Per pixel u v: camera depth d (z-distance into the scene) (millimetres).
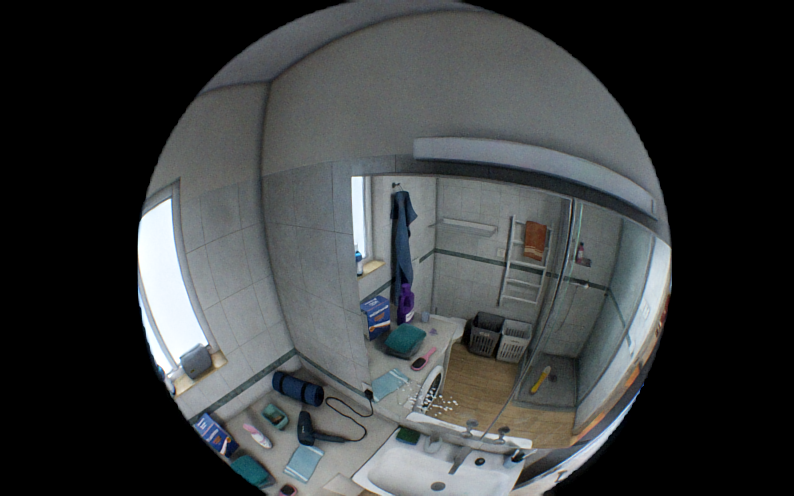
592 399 239
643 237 143
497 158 303
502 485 463
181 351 522
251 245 824
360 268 410
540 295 266
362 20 276
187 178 433
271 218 809
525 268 267
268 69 440
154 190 254
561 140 283
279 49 314
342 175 557
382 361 477
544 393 300
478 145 310
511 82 279
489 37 229
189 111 247
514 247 267
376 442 772
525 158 279
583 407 253
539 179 340
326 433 783
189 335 598
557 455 482
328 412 911
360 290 430
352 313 719
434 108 384
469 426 426
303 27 222
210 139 466
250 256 828
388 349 451
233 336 766
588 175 228
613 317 202
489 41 237
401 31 306
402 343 423
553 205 222
